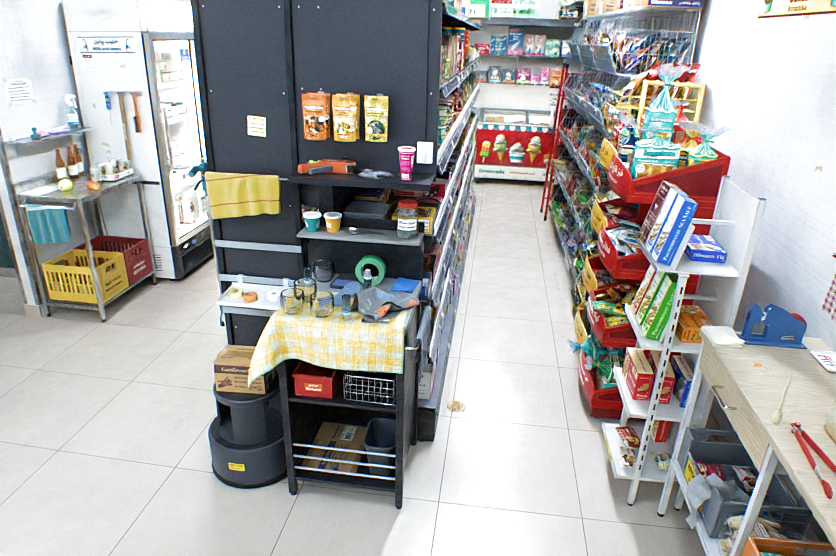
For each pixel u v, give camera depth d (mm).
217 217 2321
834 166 1990
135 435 2734
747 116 2744
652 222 2181
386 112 2107
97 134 4009
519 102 7897
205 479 2482
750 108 2715
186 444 2690
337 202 2431
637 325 2264
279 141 2271
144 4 3618
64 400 2968
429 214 2416
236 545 2163
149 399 3008
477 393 3159
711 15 3312
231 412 2344
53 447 2627
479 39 7651
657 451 2498
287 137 2260
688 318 2188
